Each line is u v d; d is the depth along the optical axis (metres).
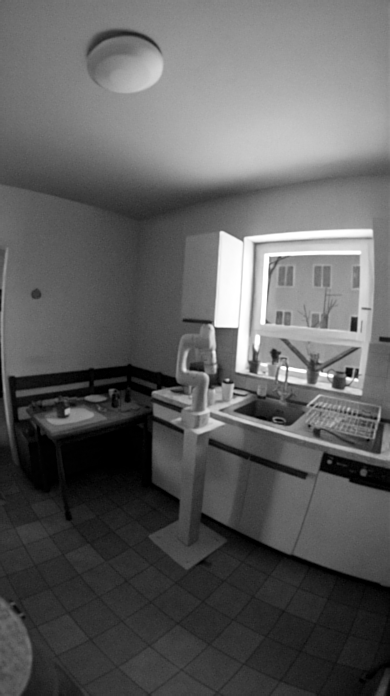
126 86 0.754
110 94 0.919
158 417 1.964
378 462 0.989
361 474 1.041
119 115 1.098
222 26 0.514
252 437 1.458
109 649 0.674
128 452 2.402
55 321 2.346
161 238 2.696
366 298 1.646
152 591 1.089
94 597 0.982
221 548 1.468
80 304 2.528
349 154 1.217
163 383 2.697
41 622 0.724
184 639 0.787
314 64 0.626
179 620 0.905
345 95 0.754
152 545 1.464
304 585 1.097
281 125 1.108
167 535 1.561
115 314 2.867
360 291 1.671
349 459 1.098
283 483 1.330
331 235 1.707
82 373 2.591
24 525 1.401
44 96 0.843
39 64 0.617
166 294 2.674
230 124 1.167
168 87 0.894
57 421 1.593
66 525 1.516
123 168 1.712
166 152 1.503
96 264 2.600
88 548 1.348
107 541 1.443
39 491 1.821
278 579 1.173
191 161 1.610
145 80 0.733
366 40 0.400
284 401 1.808
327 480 1.169
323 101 0.842
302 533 1.238
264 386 1.900
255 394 2.055
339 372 1.764
